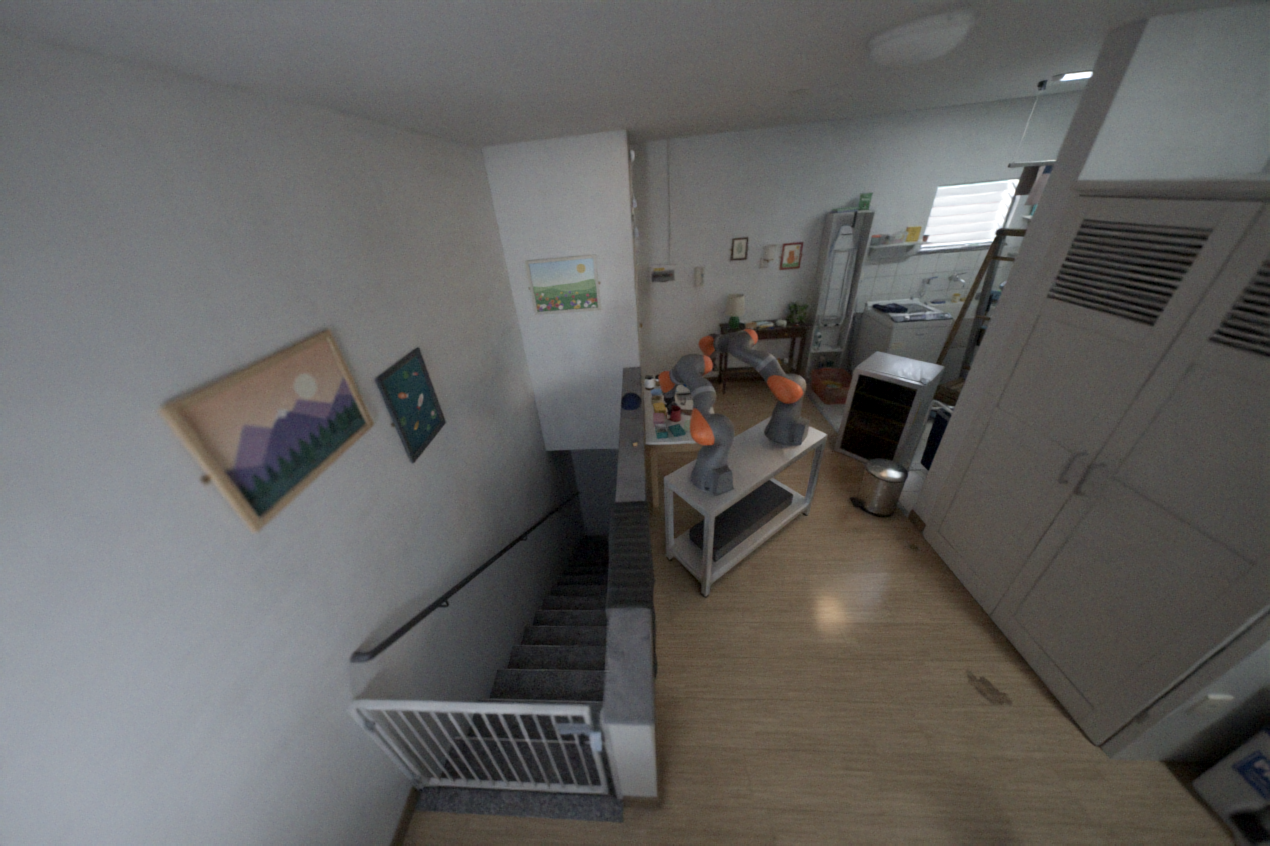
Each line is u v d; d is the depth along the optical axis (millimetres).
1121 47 1452
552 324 3476
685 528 2886
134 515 825
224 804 965
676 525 2919
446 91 1356
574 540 5484
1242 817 916
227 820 970
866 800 1573
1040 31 1400
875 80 1959
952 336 3507
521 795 1683
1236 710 1375
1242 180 1162
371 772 1455
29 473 688
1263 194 1141
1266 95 1451
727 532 2515
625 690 1312
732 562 2442
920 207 3798
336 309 1403
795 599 2333
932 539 2535
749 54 1304
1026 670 1910
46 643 697
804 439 2497
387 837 1521
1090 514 1623
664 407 2941
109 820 765
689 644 2164
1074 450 1671
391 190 1758
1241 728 1432
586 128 2505
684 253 4142
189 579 917
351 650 1390
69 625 726
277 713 1110
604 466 5669
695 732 1818
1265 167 1552
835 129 3533
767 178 3755
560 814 1621
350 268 1482
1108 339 1528
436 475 2007
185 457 922
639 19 933
